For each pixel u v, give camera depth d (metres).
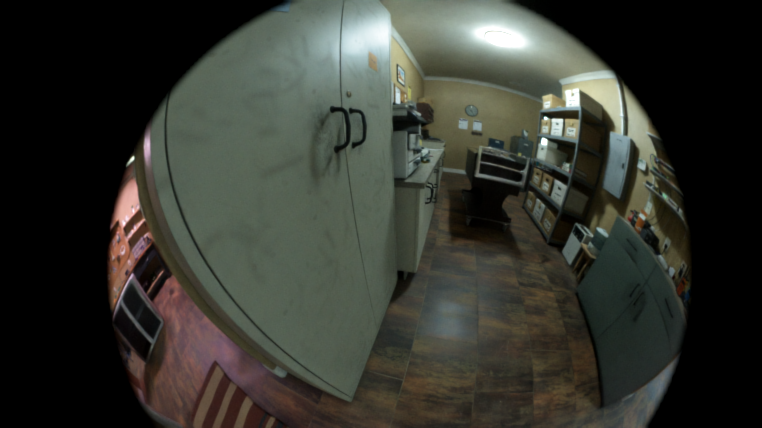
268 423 0.577
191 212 0.106
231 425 0.468
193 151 0.075
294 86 0.169
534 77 1.175
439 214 2.284
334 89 0.266
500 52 0.857
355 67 0.279
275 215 0.259
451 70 2.044
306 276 0.378
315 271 0.409
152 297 0.988
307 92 0.205
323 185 0.369
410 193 0.941
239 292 0.207
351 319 0.659
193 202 0.105
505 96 2.438
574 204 1.406
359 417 0.707
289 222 0.297
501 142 3.135
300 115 0.224
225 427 0.434
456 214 2.297
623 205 0.687
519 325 1.068
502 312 1.162
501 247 1.747
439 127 3.580
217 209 0.147
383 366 0.928
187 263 0.114
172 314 0.944
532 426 0.555
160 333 0.675
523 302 1.211
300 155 0.271
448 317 1.161
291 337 0.341
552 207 1.931
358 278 0.670
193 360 0.692
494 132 3.241
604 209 1.012
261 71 0.089
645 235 0.332
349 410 0.732
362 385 0.842
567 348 0.860
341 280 0.545
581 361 0.750
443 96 2.953
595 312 0.856
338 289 0.534
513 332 1.034
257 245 0.234
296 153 0.259
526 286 1.331
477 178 1.641
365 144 0.500
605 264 0.799
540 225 2.019
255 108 0.131
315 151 0.306
